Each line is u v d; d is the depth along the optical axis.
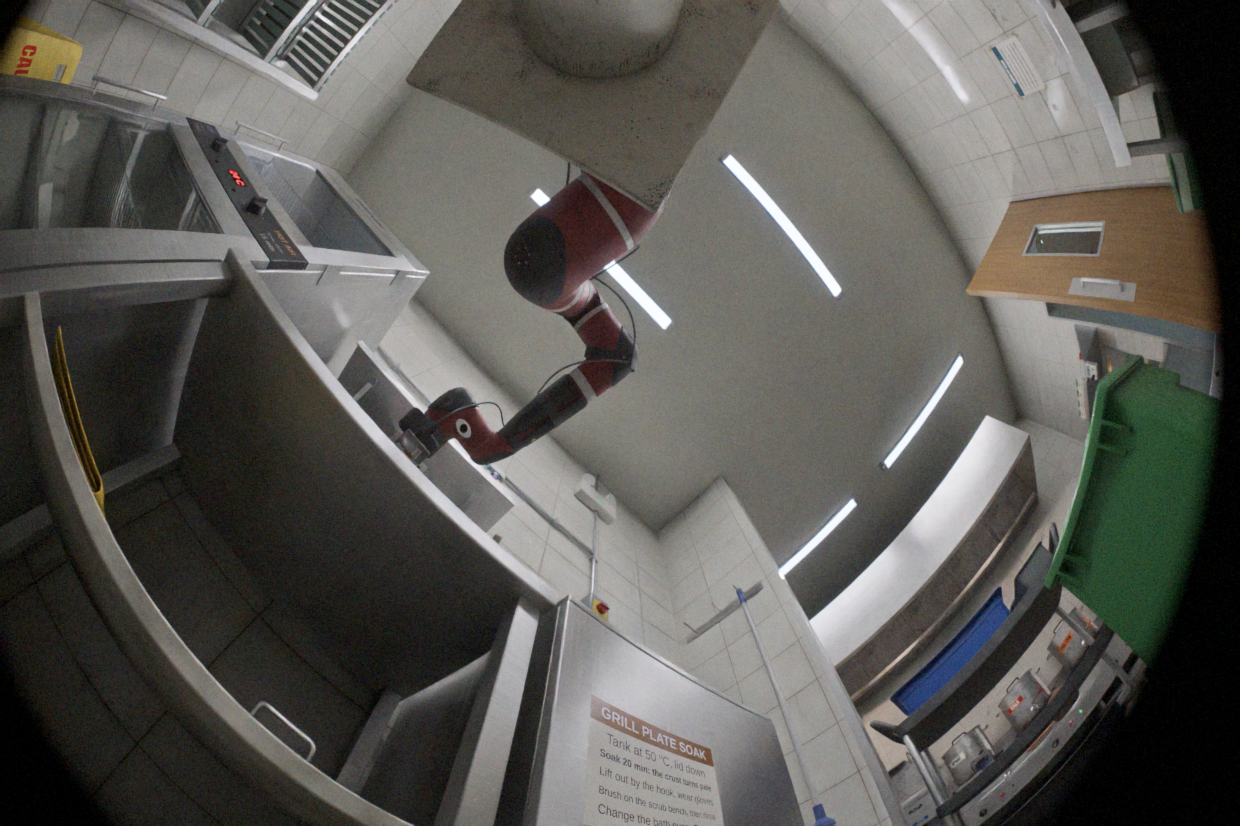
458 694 0.471
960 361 2.110
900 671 1.801
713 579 1.746
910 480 2.350
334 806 0.114
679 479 2.469
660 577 2.015
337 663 0.544
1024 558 1.370
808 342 2.260
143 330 0.336
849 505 2.366
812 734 0.715
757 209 2.155
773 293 2.231
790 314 2.243
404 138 2.230
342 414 0.442
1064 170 0.693
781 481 2.424
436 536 0.459
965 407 2.210
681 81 0.240
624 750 0.311
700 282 2.259
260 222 0.595
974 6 0.619
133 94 0.553
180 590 0.368
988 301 1.962
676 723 0.400
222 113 1.075
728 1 0.222
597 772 0.265
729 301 2.263
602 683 0.393
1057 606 0.411
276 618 0.511
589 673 0.395
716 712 0.472
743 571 1.619
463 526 0.460
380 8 1.069
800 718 0.800
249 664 0.392
